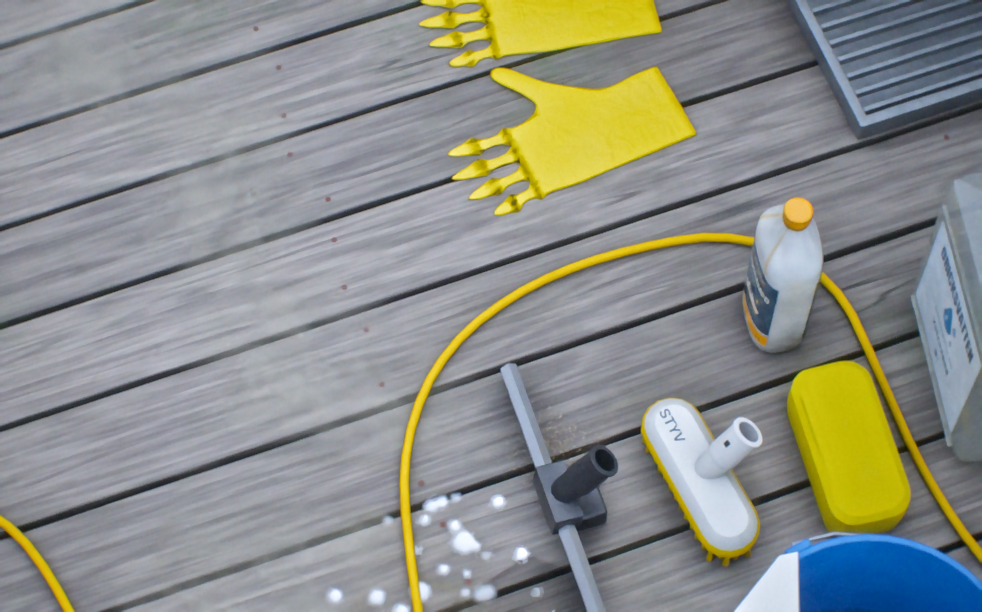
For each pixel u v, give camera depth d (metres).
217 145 2.613
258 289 2.526
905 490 2.339
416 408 2.445
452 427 2.446
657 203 2.567
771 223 2.316
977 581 2.087
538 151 2.597
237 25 2.688
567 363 2.479
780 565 2.094
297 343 2.494
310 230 2.559
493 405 2.458
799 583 2.147
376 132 2.616
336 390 2.467
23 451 2.440
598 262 2.526
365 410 2.458
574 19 2.679
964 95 2.595
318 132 2.618
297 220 2.565
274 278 2.532
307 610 2.354
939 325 2.382
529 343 2.489
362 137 2.613
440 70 2.655
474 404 2.458
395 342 2.493
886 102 2.582
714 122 2.615
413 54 2.666
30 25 2.694
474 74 2.655
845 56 2.612
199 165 2.612
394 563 2.376
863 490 2.339
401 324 2.503
